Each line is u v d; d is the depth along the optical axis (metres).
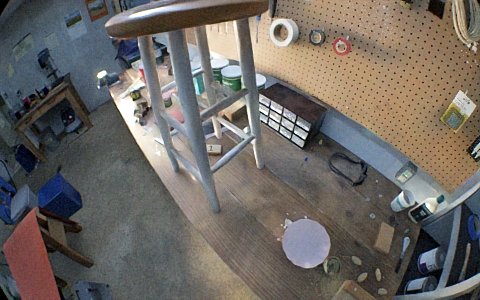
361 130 0.708
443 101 0.354
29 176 1.652
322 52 0.625
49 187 1.254
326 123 0.838
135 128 0.914
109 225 1.388
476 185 0.304
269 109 0.822
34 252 0.568
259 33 0.791
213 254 1.292
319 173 0.725
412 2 0.268
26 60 1.176
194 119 0.347
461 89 0.277
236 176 0.723
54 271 0.965
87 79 2.208
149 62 0.363
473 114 0.265
